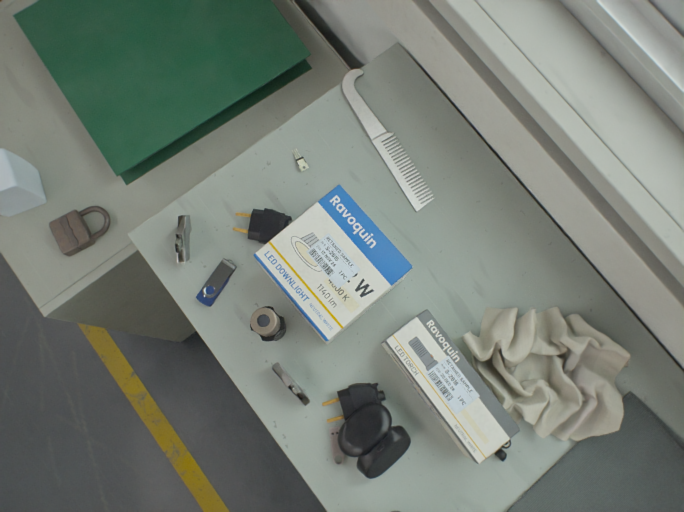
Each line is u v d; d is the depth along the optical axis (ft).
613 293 2.127
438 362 1.898
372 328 2.098
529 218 2.182
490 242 2.163
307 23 2.809
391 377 2.064
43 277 2.559
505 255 2.153
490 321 2.075
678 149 1.705
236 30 2.655
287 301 2.116
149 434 4.696
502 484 1.995
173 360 4.813
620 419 1.922
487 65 1.834
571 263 2.148
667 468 1.983
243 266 2.140
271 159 2.223
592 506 1.964
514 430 1.856
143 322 3.608
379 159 2.225
